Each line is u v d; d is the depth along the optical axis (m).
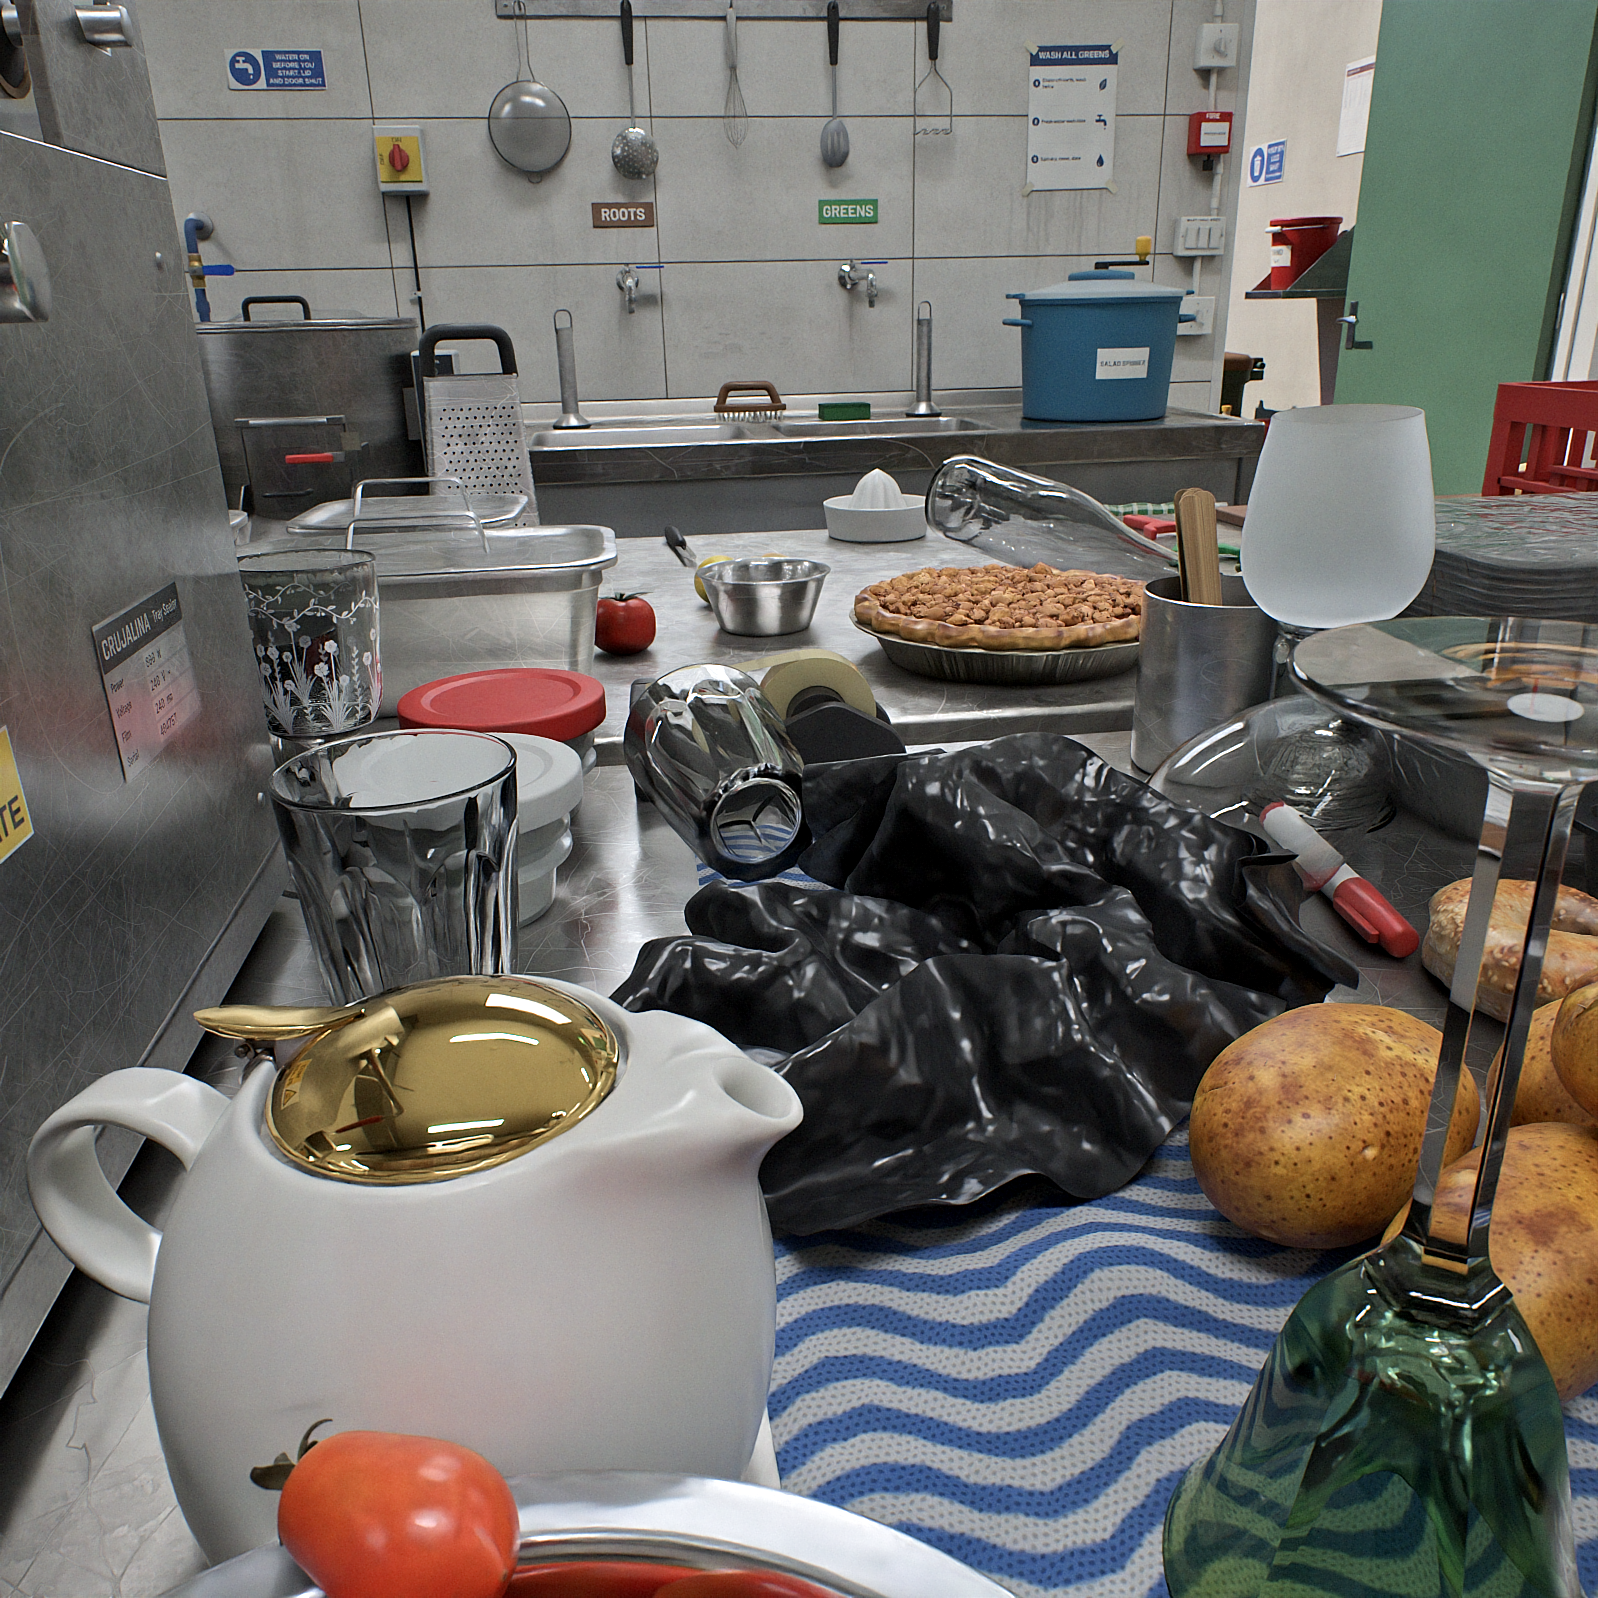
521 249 2.908
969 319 3.102
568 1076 0.242
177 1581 0.272
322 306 2.891
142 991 0.402
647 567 1.324
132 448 0.427
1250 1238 0.358
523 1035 0.246
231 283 2.848
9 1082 0.316
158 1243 0.298
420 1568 0.172
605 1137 0.225
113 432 0.411
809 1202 0.374
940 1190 0.366
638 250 2.943
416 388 2.543
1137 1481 0.289
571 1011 0.260
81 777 0.370
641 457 2.484
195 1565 0.276
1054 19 2.897
